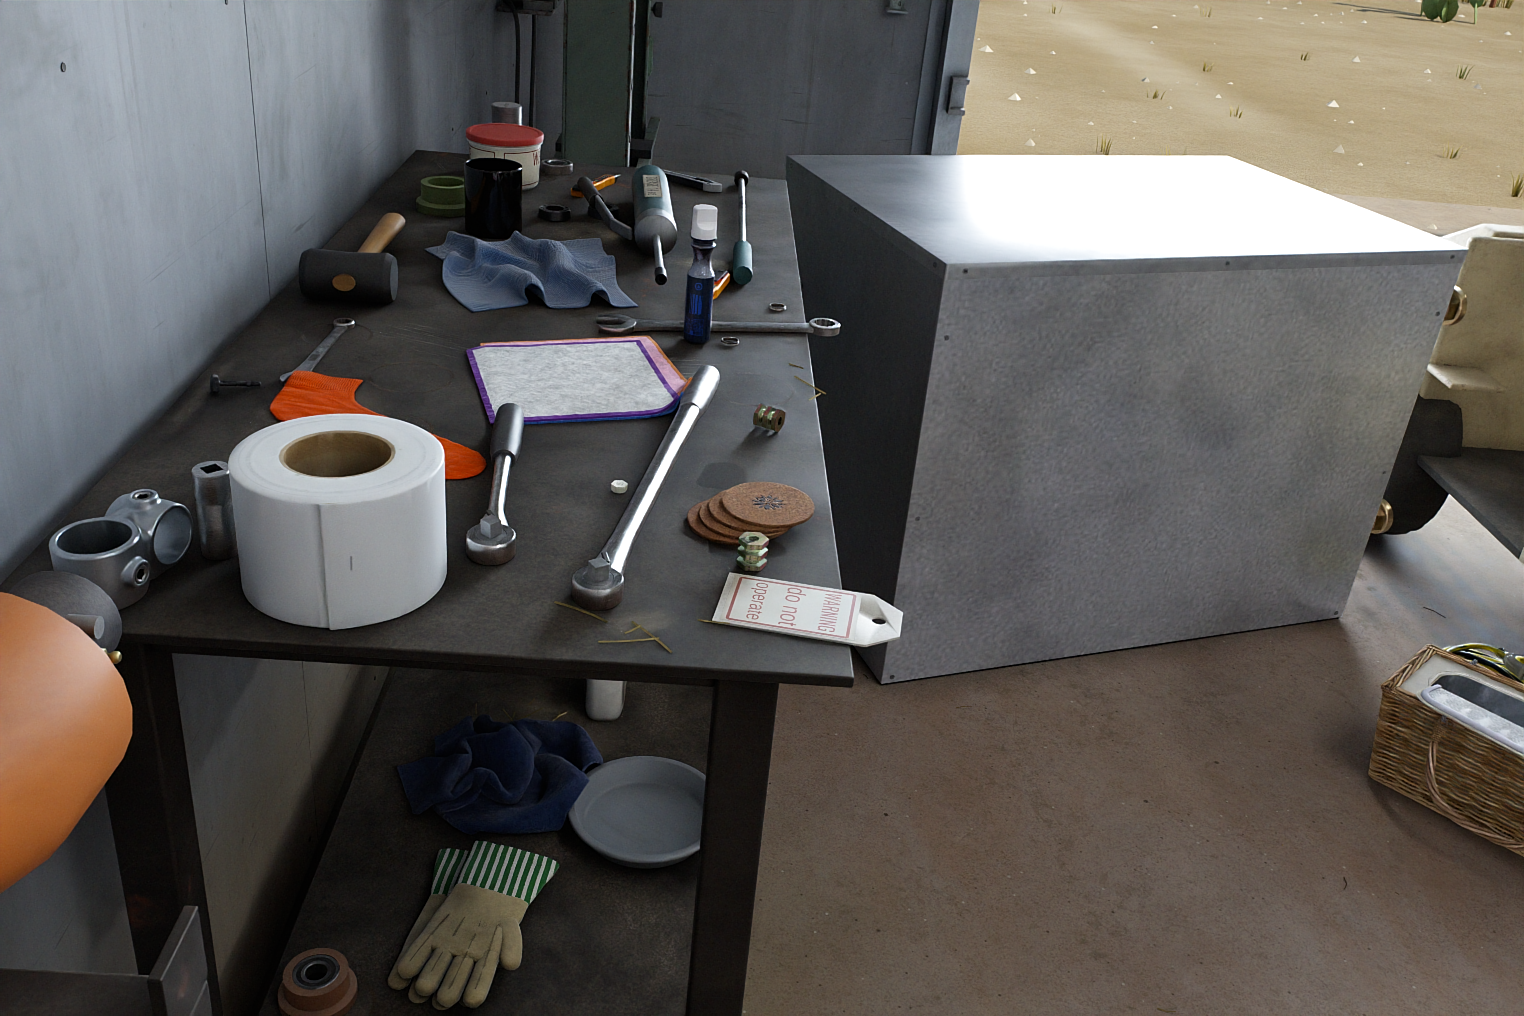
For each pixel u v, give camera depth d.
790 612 1.042
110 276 1.181
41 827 0.582
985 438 2.341
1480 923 2.097
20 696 0.579
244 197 1.508
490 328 1.544
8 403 1.021
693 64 3.844
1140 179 2.820
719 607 1.040
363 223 1.866
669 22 3.790
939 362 2.232
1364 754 2.473
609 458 1.264
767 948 1.924
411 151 2.327
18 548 1.052
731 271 1.814
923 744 2.386
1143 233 2.421
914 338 2.277
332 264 1.548
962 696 2.529
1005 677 2.599
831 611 1.048
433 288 1.650
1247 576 2.743
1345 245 2.468
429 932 1.594
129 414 1.241
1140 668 2.669
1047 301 2.250
